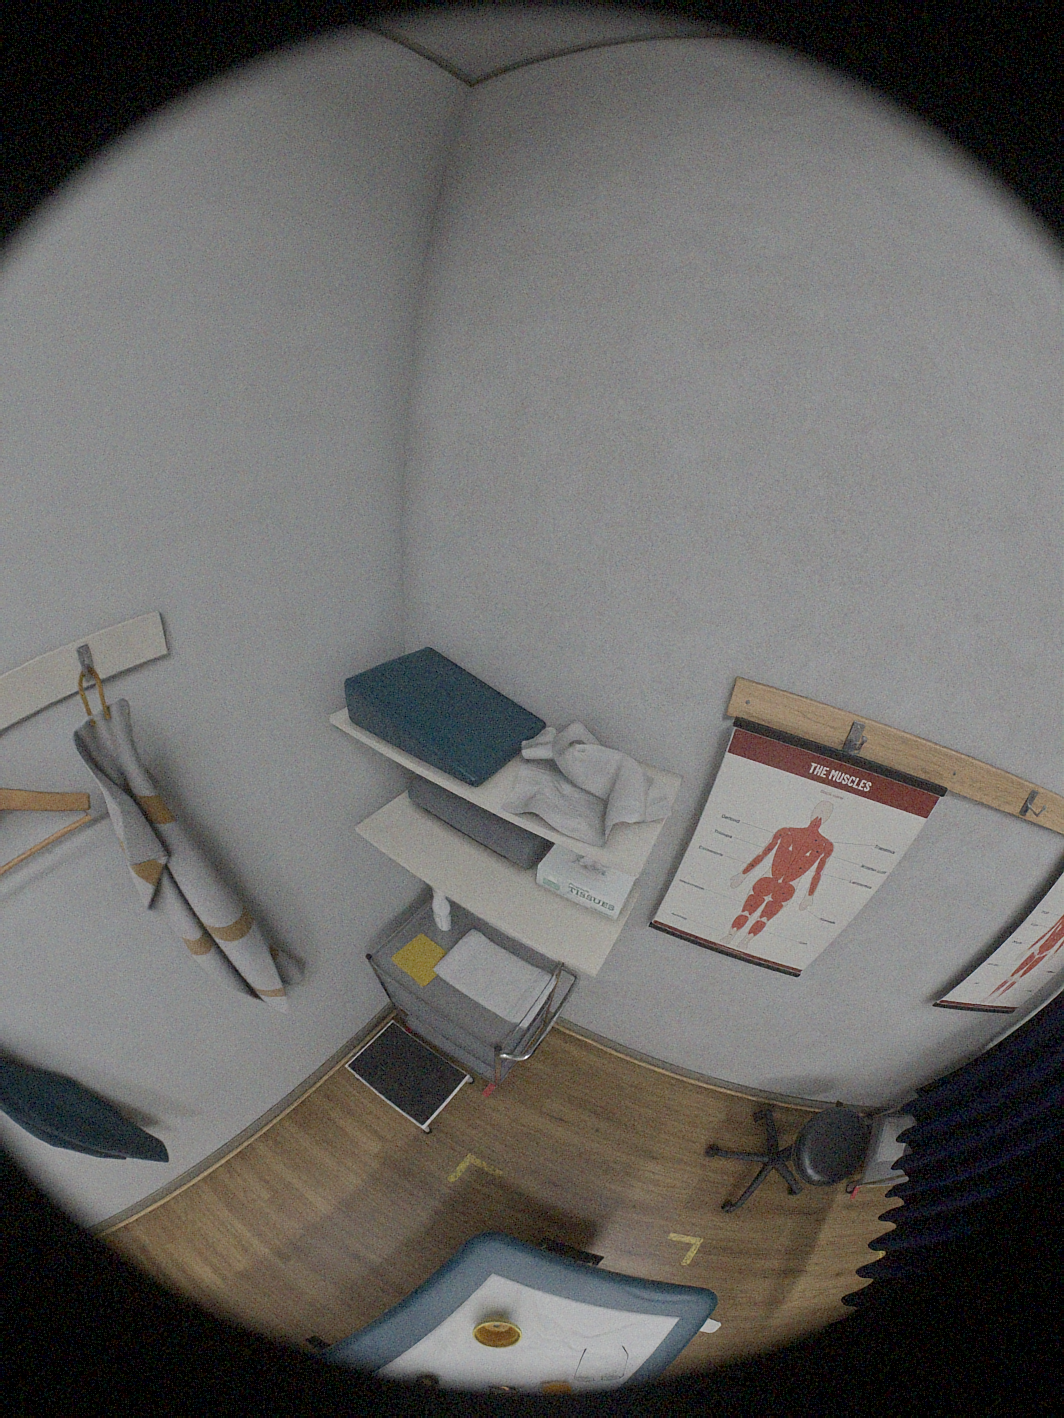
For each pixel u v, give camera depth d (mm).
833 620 505
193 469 430
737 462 497
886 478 379
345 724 813
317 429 599
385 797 1111
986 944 405
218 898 534
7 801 208
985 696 374
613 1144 907
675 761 739
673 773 745
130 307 175
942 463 312
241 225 216
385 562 878
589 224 392
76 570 308
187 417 377
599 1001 1210
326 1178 604
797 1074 849
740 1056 958
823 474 434
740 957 757
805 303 316
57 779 324
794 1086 879
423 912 1214
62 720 330
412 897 1368
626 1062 1271
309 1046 970
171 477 402
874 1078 660
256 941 626
